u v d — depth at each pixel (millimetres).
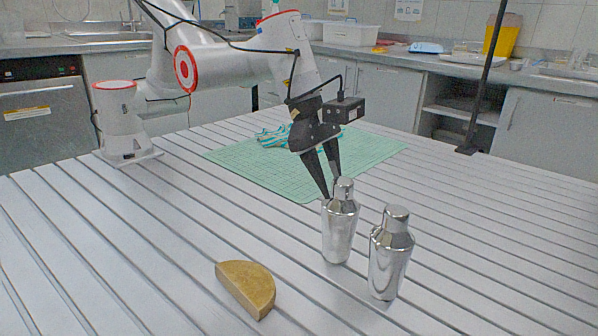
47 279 642
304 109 614
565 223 882
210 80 608
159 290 639
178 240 757
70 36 2316
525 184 1068
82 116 2108
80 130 2124
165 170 1049
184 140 1267
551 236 827
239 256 718
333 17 2976
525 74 1674
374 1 2694
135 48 2149
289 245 756
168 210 858
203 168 1071
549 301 644
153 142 1238
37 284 631
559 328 591
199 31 630
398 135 1406
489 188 1031
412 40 2573
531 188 1041
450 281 679
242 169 1070
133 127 1063
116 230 779
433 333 571
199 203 912
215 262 708
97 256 702
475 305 628
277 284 653
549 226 864
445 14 2388
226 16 2916
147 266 682
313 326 573
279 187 979
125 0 2608
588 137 1575
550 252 773
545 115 1657
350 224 657
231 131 1370
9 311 577
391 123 2211
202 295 622
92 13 2484
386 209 571
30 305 589
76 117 2086
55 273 656
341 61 2320
